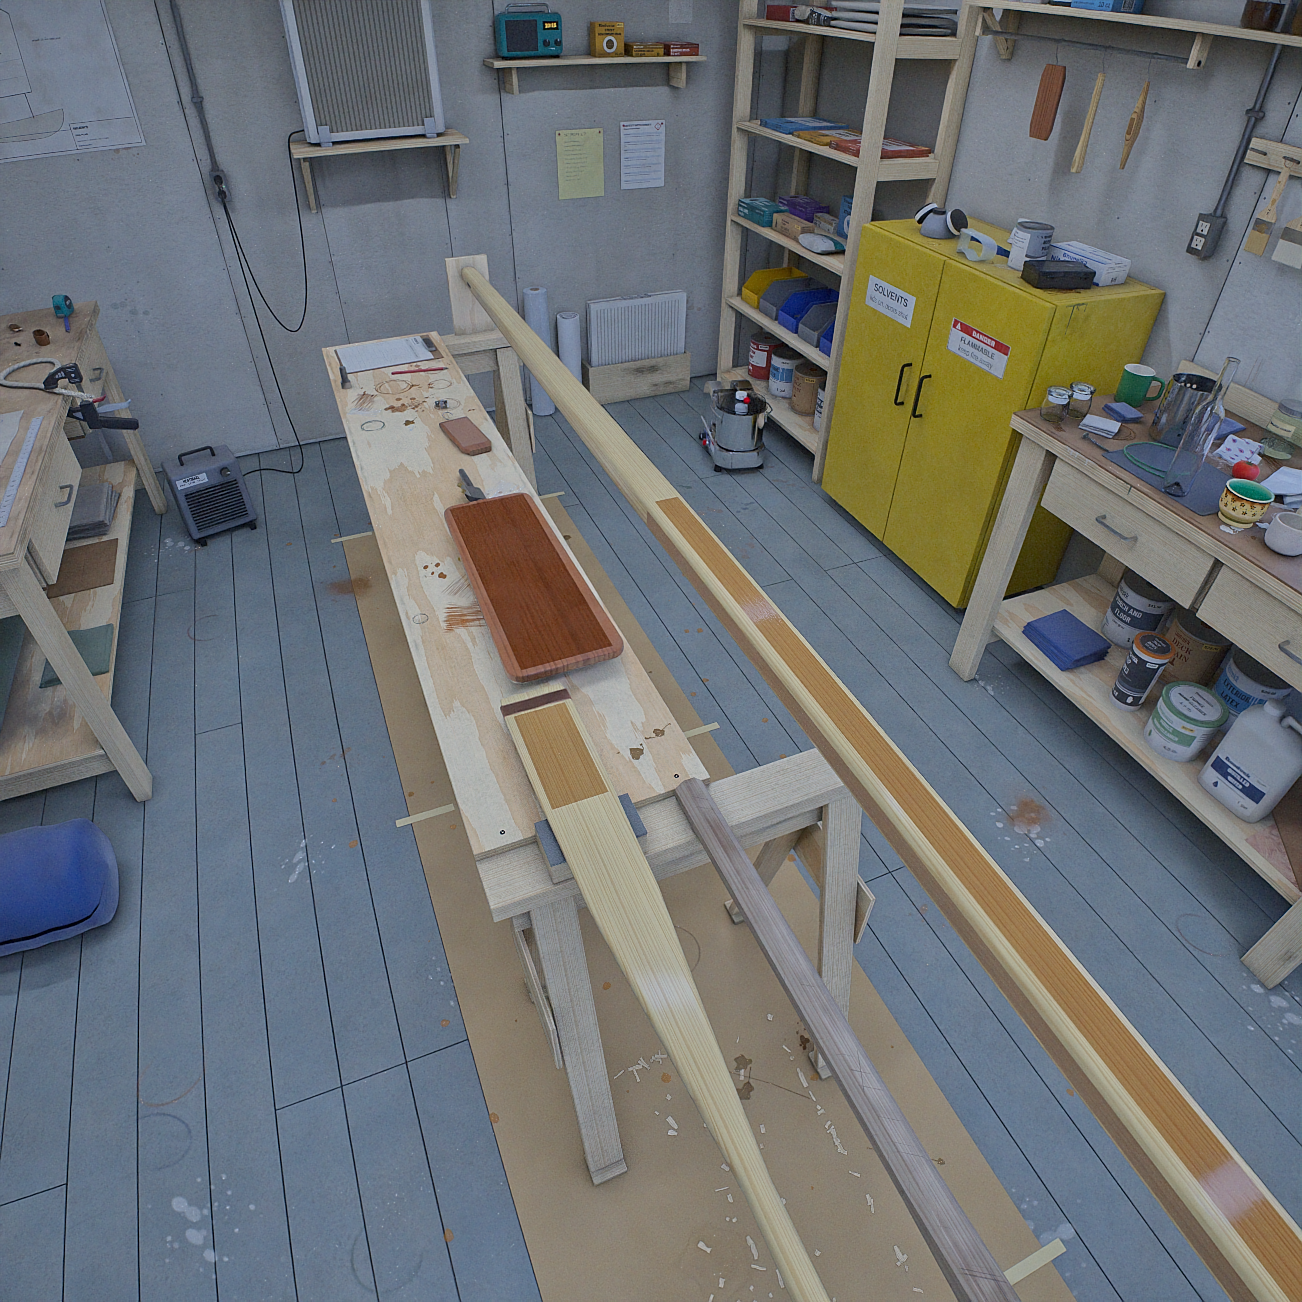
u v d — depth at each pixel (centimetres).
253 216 317.7
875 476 307.9
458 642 156.1
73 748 209.1
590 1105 146.8
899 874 211.2
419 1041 177.0
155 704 253.5
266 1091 167.8
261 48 284.6
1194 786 204.7
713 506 345.8
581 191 362.3
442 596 166.8
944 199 297.3
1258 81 189.4
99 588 261.4
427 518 188.9
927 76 288.5
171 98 282.9
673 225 388.9
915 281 259.9
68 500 204.1
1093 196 241.9
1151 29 209.8
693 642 279.5
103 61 267.8
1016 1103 168.1
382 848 215.0
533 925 122.4
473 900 203.8
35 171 279.1
